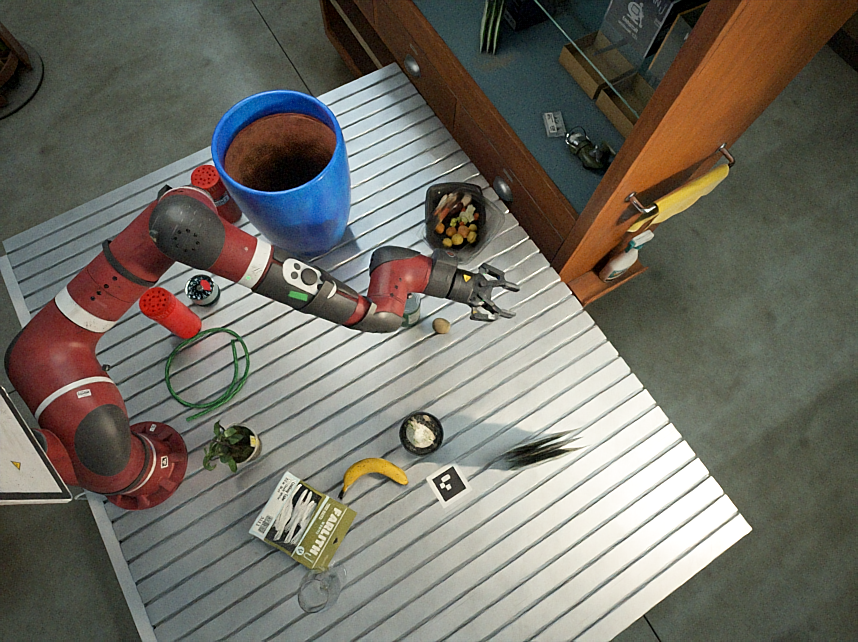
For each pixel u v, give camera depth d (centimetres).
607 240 148.7
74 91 251.5
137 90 252.5
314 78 257.3
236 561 112.3
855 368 212.2
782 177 243.4
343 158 108.1
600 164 132.4
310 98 109.5
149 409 124.1
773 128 253.1
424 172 147.2
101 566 181.4
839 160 247.5
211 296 129.1
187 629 107.7
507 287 113.4
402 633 108.4
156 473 111.9
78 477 90.7
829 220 236.0
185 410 124.1
